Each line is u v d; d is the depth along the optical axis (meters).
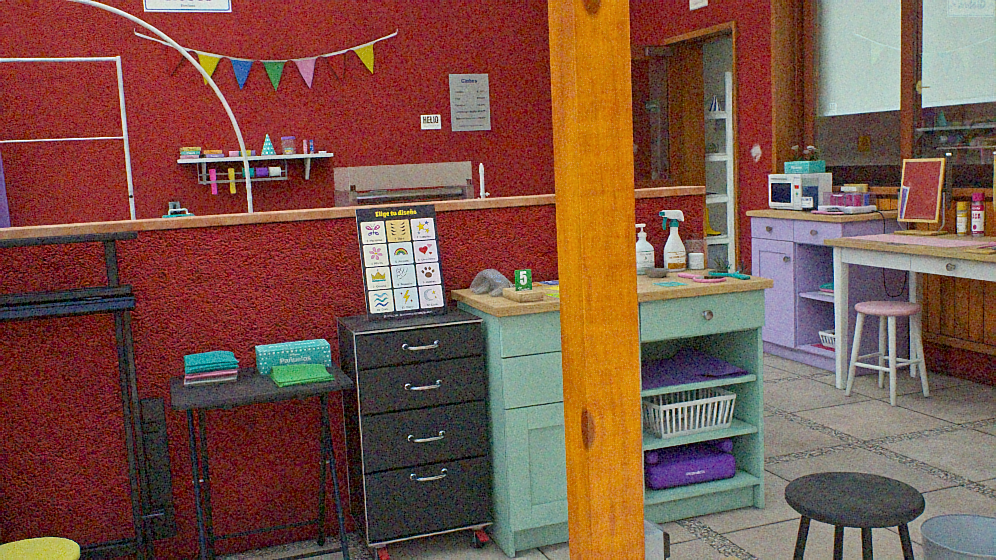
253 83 7.044
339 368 2.926
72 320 2.864
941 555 2.210
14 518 2.866
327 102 7.241
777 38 6.087
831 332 5.370
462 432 2.965
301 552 3.085
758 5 6.244
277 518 3.138
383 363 2.856
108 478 2.945
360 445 2.892
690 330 3.078
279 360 2.900
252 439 3.084
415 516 2.940
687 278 3.258
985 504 3.216
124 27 6.709
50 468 2.886
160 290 2.941
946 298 4.936
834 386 4.878
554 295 2.997
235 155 6.875
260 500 3.113
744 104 6.486
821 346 5.317
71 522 2.922
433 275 3.058
